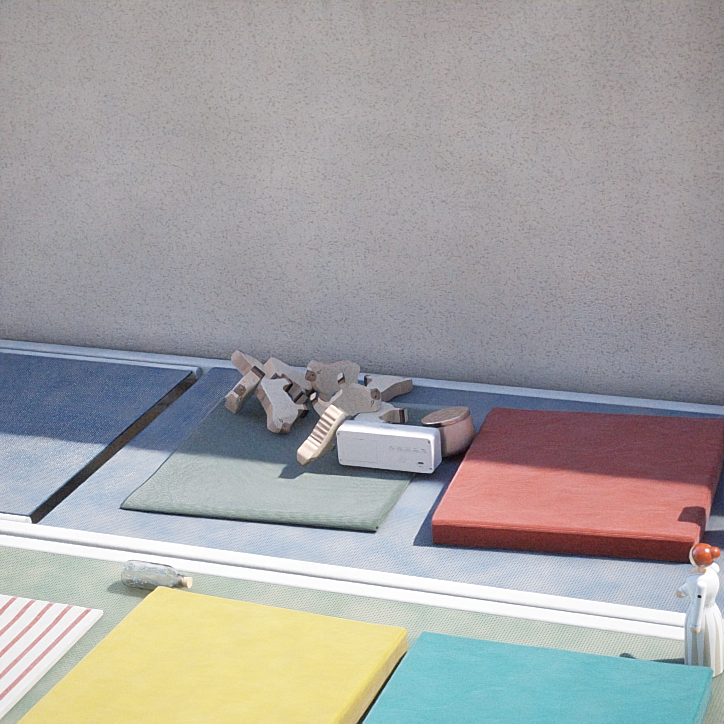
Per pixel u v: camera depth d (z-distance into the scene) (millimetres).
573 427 2879
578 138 2912
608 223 2951
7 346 3492
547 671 2275
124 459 3009
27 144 3332
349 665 2327
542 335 3079
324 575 2615
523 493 2698
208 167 3202
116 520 2820
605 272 2987
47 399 3254
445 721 2199
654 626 2415
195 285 3313
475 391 3126
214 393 3214
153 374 3312
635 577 2534
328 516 2745
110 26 3164
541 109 2916
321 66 3037
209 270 3288
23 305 3486
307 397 3114
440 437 2877
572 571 2564
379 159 3065
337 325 3230
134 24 3144
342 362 3122
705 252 2906
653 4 2777
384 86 3007
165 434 3081
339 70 3027
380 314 3186
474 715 2205
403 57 2973
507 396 3096
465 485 2736
